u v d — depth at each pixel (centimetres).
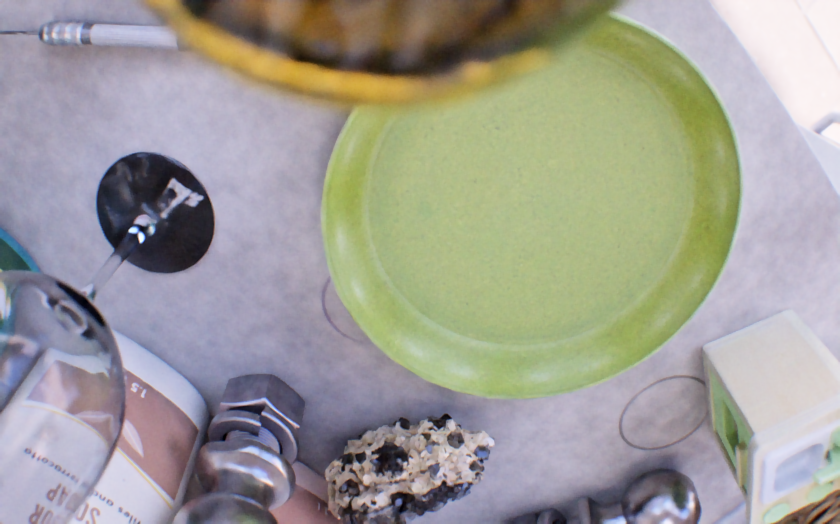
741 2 110.7
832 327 36.2
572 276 33.0
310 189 31.2
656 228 32.0
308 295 33.6
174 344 34.7
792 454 27.3
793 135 30.8
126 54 28.1
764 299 34.9
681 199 31.4
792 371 30.6
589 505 38.4
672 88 28.5
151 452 28.9
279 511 33.3
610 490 40.8
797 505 29.9
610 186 31.1
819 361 30.2
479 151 30.2
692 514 35.2
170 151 30.2
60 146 29.8
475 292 33.2
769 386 30.6
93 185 30.7
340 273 30.2
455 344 33.9
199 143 30.1
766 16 111.8
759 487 28.6
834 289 35.0
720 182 29.7
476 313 33.7
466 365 33.7
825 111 119.8
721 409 35.0
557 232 32.0
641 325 33.3
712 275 30.9
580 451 38.9
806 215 32.8
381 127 29.2
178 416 32.5
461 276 32.8
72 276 32.8
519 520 40.5
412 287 32.9
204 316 34.0
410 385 36.1
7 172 30.2
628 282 33.3
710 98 27.2
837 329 36.3
